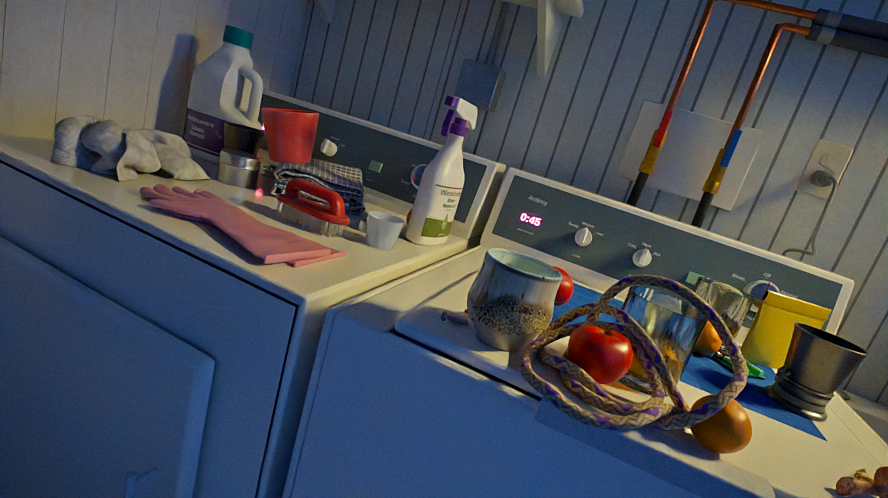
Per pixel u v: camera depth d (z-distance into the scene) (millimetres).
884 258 950
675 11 1017
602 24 1072
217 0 1066
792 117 972
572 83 1114
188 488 601
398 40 1248
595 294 849
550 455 443
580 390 433
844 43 889
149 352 571
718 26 993
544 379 464
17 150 703
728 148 958
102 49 883
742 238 1037
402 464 503
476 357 473
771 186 1003
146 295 605
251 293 541
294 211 765
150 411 588
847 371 552
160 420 583
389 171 1097
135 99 978
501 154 1198
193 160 919
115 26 889
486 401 458
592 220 967
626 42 1060
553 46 1102
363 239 799
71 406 648
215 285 559
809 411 570
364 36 1280
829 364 552
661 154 1061
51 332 639
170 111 1062
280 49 1294
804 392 570
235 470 595
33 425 691
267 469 576
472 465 474
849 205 958
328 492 546
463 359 478
